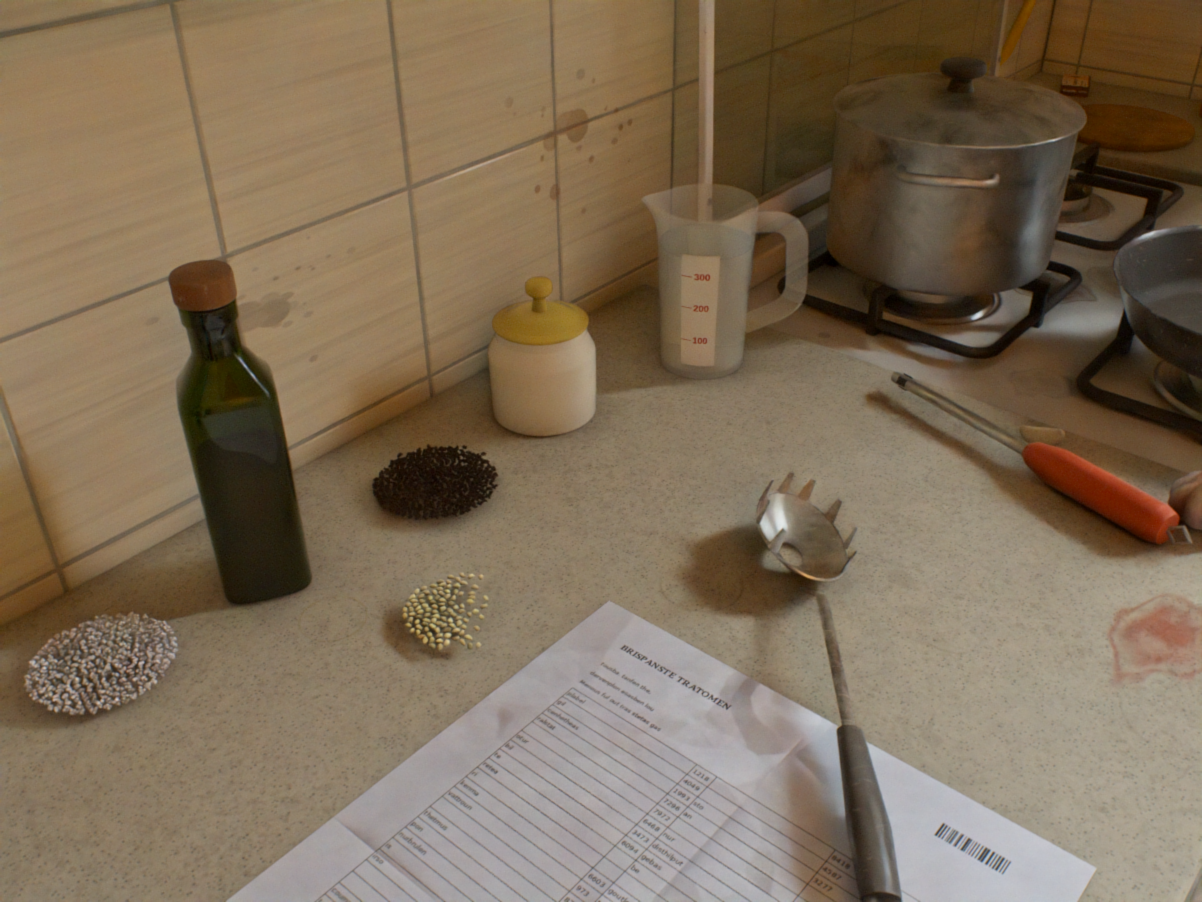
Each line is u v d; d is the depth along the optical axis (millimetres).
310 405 819
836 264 1127
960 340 1001
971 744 606
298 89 720
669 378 928
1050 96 981
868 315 1001
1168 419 867
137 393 709
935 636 675
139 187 663
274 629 686
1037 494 791
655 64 980
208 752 607
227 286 612
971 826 562
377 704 634
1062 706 628
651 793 581
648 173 1026
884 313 1045
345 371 833
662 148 1029
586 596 707
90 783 591
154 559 742
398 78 778
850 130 963
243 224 724
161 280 696
